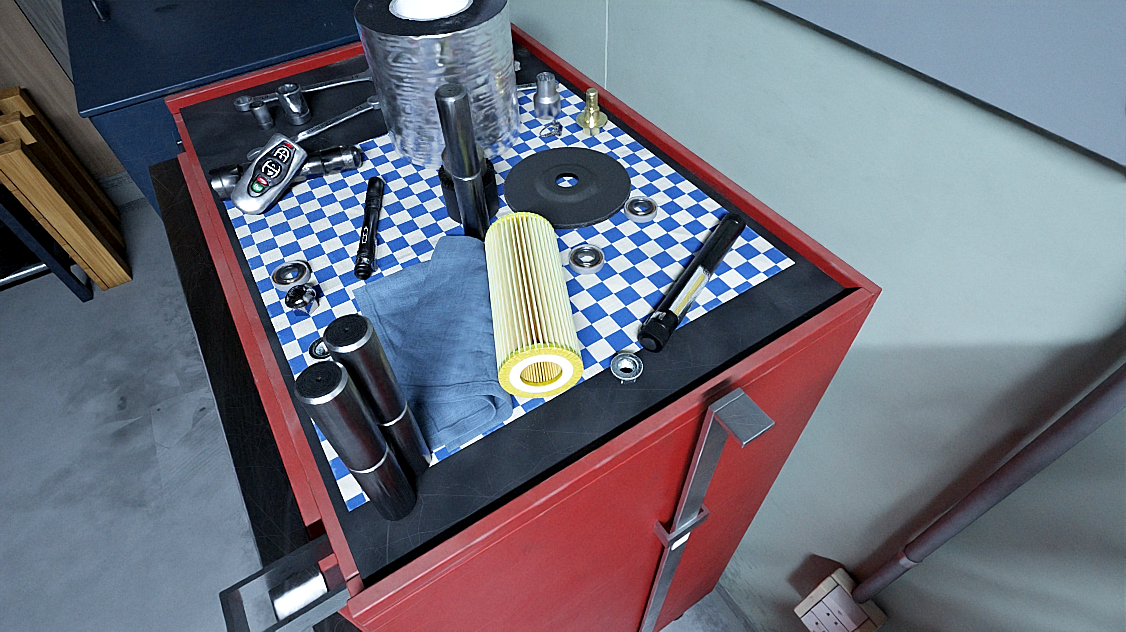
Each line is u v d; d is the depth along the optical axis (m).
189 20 1.024
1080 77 0.313
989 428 0.472
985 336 0.441
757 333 0.451
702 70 0.574
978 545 0.536
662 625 1.028
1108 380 0.360
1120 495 0.405
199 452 1.495
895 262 0.480
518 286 0.416
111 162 2.067
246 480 0.430
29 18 1.713
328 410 0.262
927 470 0.550
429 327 0.450
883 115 0.433
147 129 0.895
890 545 0.646
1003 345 0.431
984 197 0.397
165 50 0.950
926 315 0.477
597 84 0.681
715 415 0.372
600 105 0.673
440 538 0.355
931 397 0.509
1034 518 0.473
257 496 0.422
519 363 0.380
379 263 0.511
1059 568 0.473
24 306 1.849
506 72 0.563
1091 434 0.404
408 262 0.511
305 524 0.407
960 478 0.520
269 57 0.922
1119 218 0.336
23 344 1.747
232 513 1.387
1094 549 0.439
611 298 0.477
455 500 0.371
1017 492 0.476
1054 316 0.391
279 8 1.045
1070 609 0.480
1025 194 0.374
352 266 0.510
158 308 1.826
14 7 1.680
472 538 0.343
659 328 0.430
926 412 0.521
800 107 0.494
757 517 0.889
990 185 0.390
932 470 0.545
